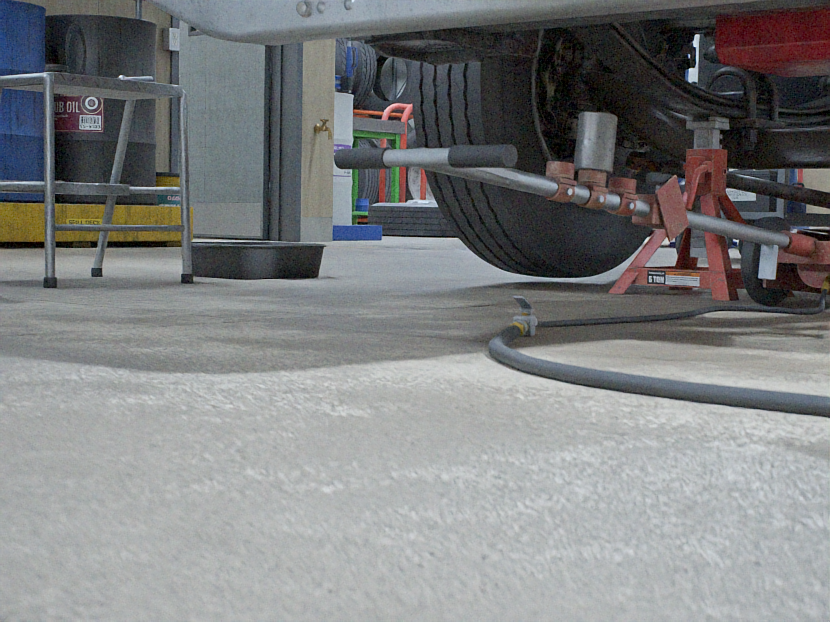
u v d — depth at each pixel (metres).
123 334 2.098
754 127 3.467
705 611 0.682
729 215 3.505
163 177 7.165
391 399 1.431
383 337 2.135
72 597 0.684
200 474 1.007
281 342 2.022
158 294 3.078
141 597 0.687
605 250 3.915
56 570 0.734
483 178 2.218
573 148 4.035
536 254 3.705
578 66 3.837
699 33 3.954
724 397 1.425
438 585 0.720
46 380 1.529
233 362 1.745
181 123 3.526
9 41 6.042
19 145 6.109
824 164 3.404
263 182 8.459
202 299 2.939
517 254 3.728
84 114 6.474
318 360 1.789
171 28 7.502
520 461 1.086
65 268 4.257
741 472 1.058
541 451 1.134
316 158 8.491
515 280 4.070
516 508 0.912
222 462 1.056
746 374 1.727
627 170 4.022
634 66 3.133
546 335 2.229
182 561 0.758
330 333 2.186
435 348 1.978
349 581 0.724
